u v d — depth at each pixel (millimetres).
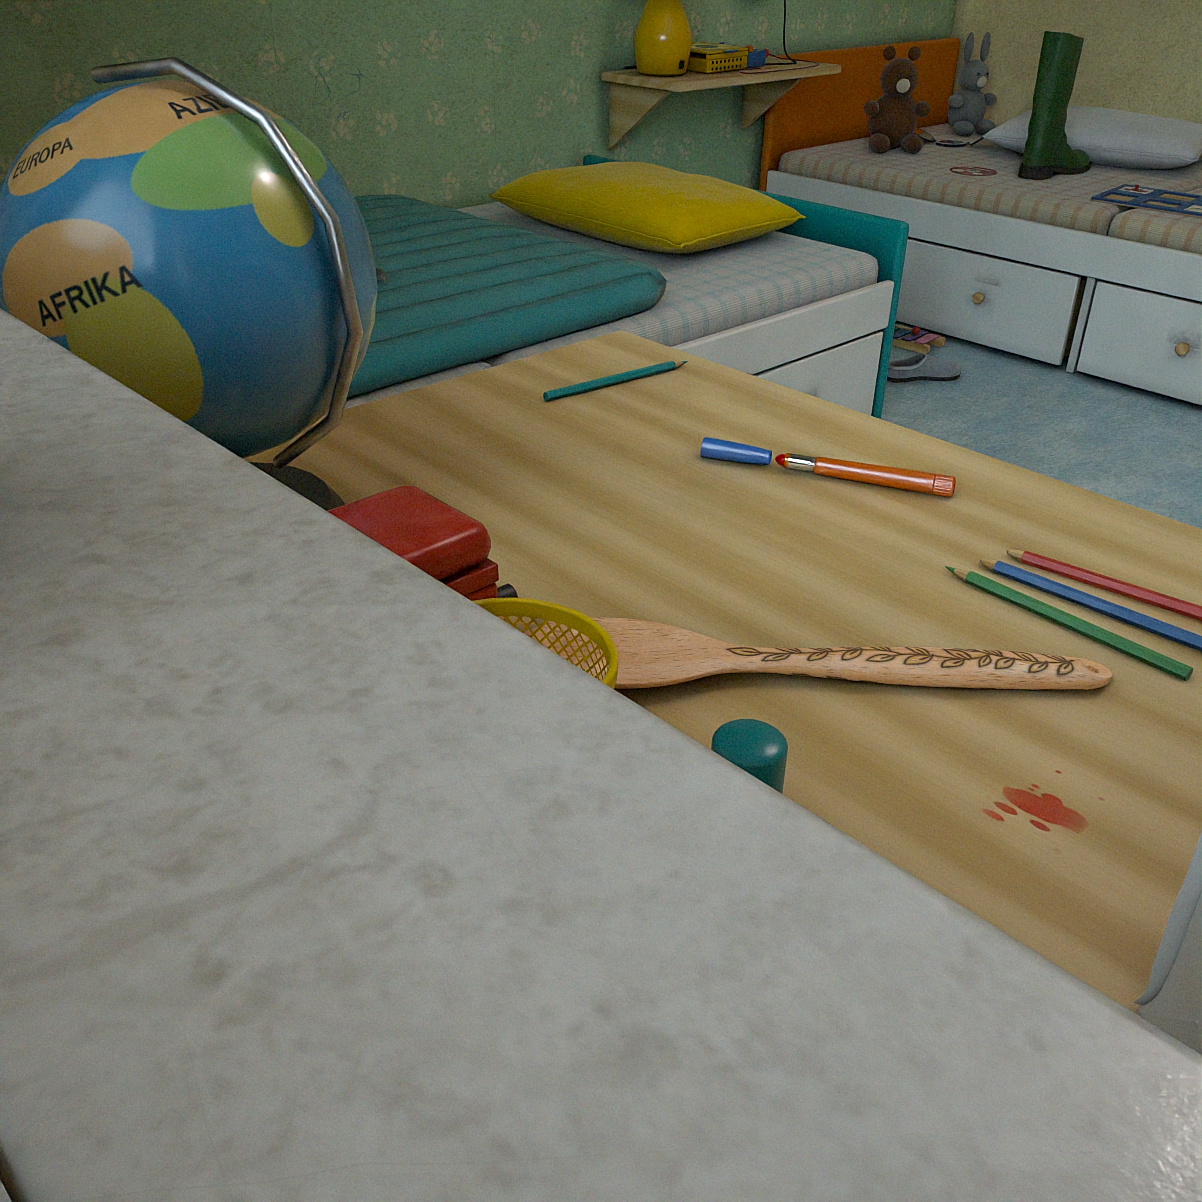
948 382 2735
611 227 2206
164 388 565
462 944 133
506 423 854
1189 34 3179
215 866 143
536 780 158
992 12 3546
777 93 3018
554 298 1765
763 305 2058
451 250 1952
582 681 178
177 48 2073
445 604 197
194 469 243
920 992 128
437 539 484
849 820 487
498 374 943
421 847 147
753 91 3070
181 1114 114
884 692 567
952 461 807
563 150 2767
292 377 591
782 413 879
